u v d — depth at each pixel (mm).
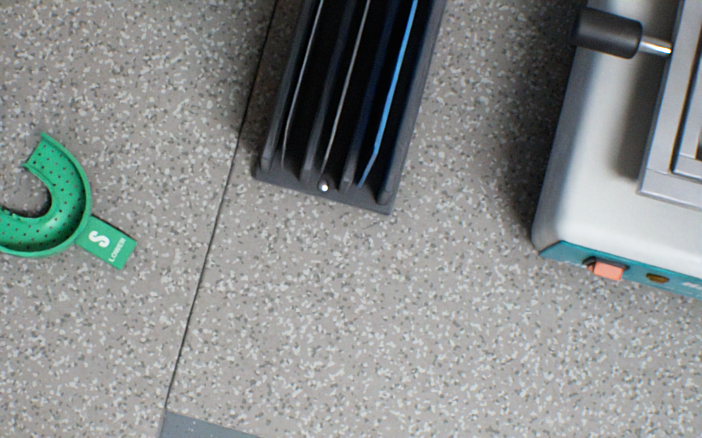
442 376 952
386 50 915
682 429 946
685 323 954
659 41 843
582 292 957
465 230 962
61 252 963
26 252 960
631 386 950
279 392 952
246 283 959
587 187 865
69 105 973
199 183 967
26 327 958
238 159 968
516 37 975
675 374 950
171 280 960
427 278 959
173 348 955
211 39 977
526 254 960
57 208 962
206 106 972
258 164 960
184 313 958
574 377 951
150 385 953
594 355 952
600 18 839
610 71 873
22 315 959
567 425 947
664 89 837
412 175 966
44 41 978
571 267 958
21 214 966
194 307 959
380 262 960
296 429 949
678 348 952
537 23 976
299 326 956
